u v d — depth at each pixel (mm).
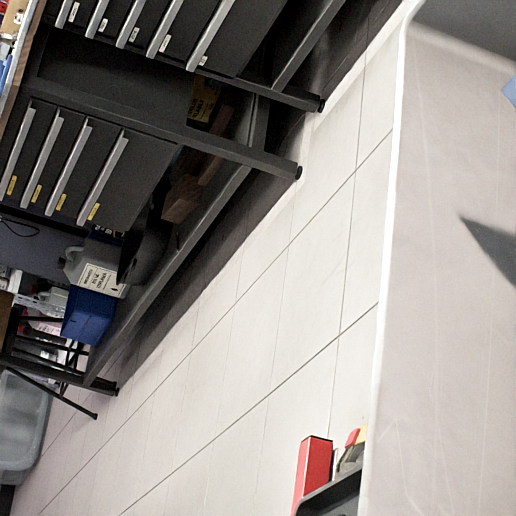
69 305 5074
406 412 231
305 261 3125
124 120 3293
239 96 3705
